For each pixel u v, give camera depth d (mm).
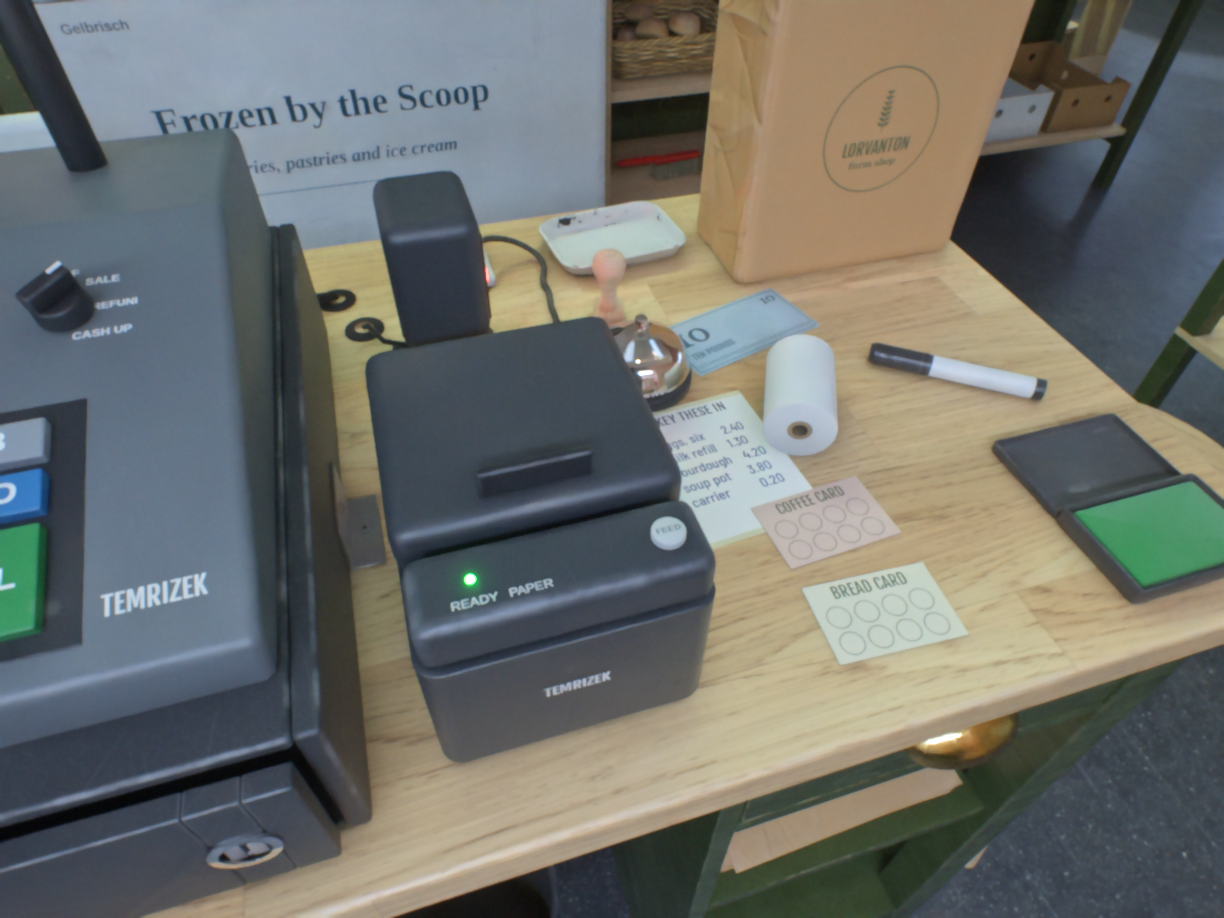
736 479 553
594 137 1919
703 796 404
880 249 744
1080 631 471
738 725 427
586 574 337
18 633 298
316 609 357
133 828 296
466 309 542
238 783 309
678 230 763
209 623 311
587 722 411
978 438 586
